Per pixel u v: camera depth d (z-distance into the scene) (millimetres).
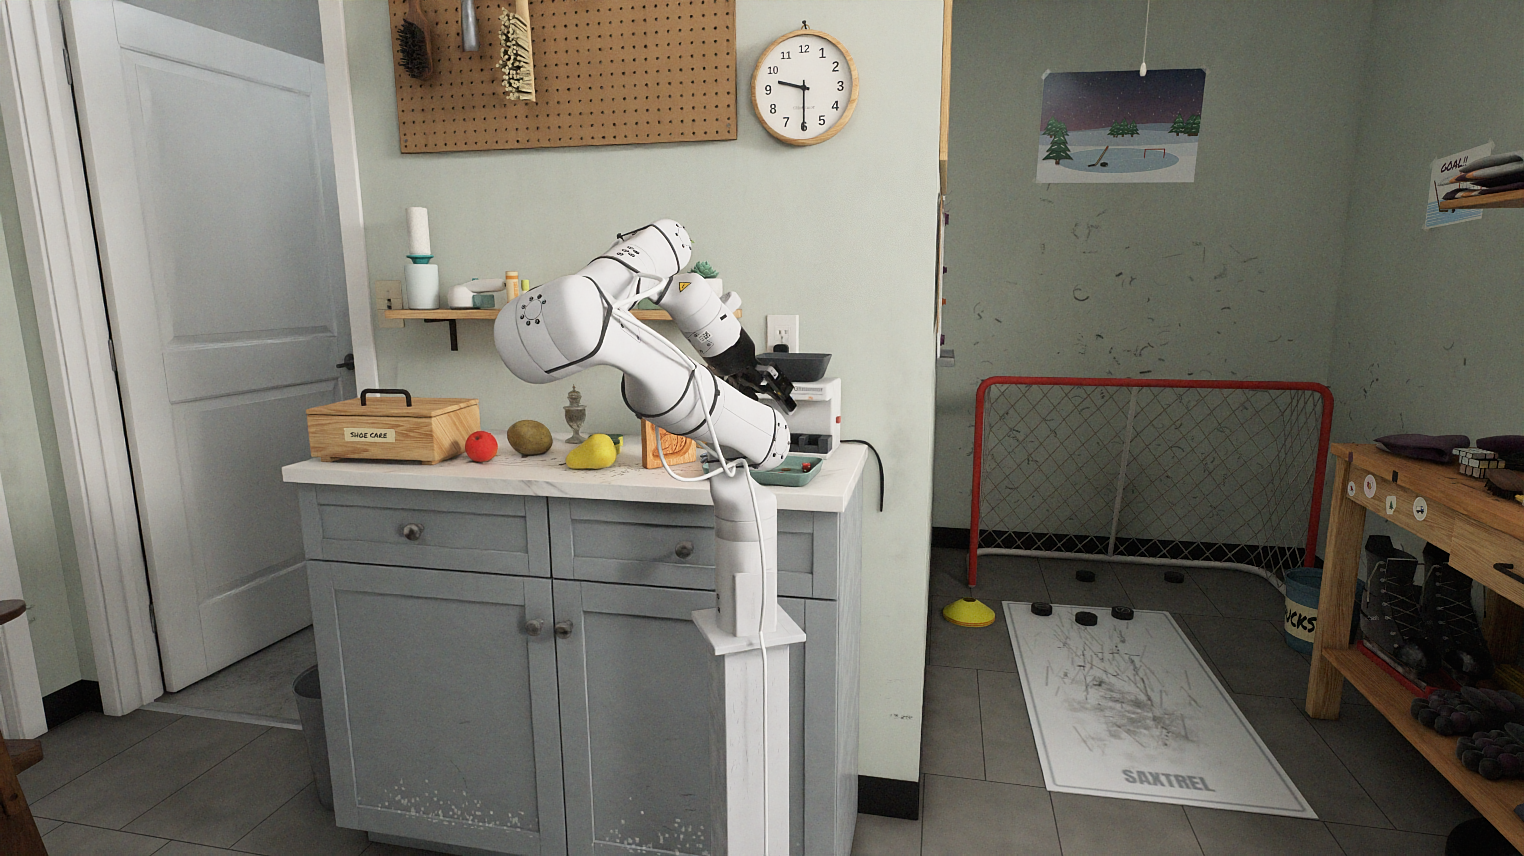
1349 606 2269
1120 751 2178
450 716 1639
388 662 1647
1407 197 2824
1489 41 2420
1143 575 3469
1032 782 2055
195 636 2566
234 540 2685
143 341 2369
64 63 2176
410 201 1905
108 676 2369
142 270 2357
